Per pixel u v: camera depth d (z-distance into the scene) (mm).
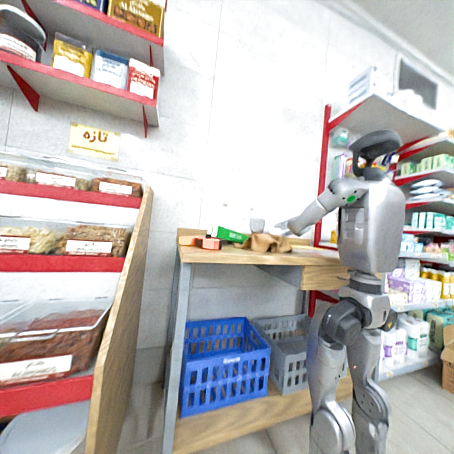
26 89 731
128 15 776
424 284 1195
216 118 1091
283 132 1262
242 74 1150
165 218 992
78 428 470
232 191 1127
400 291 1156
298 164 1309
